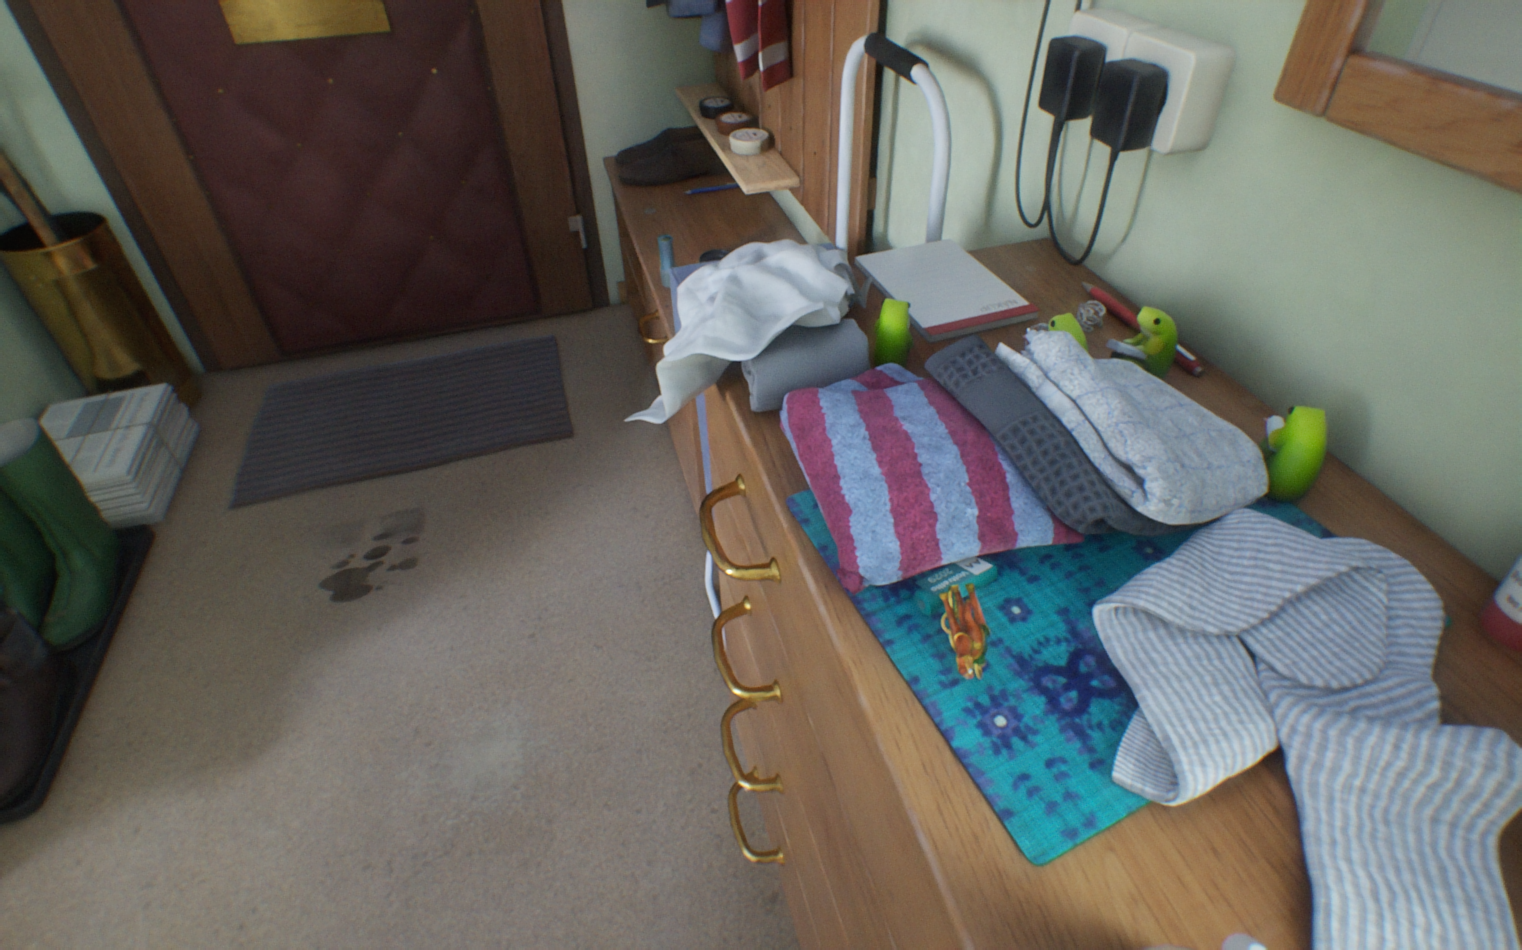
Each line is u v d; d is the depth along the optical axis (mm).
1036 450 444
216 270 1886
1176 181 632
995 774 369
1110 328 671
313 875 1083
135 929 1035
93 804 1164
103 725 1264
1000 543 443
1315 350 542
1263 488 490
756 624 747
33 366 1704
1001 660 417
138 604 1453
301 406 1909
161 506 1627
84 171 1711
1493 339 436
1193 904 327
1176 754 357
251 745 1233
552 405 1893
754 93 1629
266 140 1750
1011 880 335
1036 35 767
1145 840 347
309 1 1625
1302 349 551
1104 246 730
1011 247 791
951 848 345
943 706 397
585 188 2053
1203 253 620
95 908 1055
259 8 1607
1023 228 849
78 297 1653
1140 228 681
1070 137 747
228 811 1153
